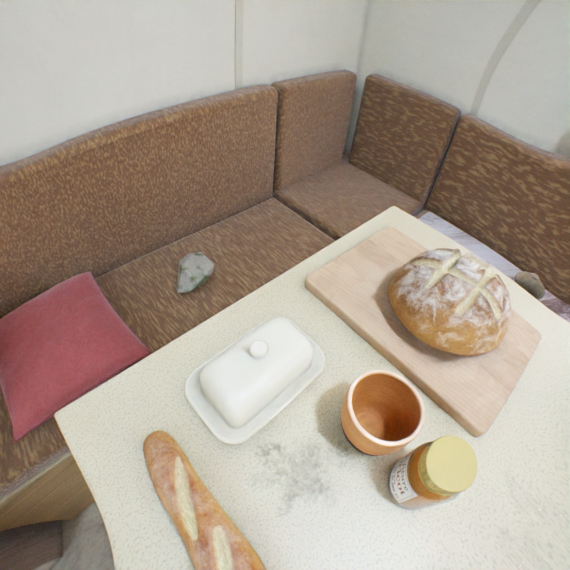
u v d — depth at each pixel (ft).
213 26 2.732
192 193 3.407
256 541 1.081
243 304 1.820
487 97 3.237
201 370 1.383
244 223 3.811
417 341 1.635
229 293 3.090
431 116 3.646
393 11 3.502
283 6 3.021
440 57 3.398
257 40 3.127
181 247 3.477
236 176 3.676
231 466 1.275
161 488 1.095
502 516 1.167
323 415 1.435
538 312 1.891
